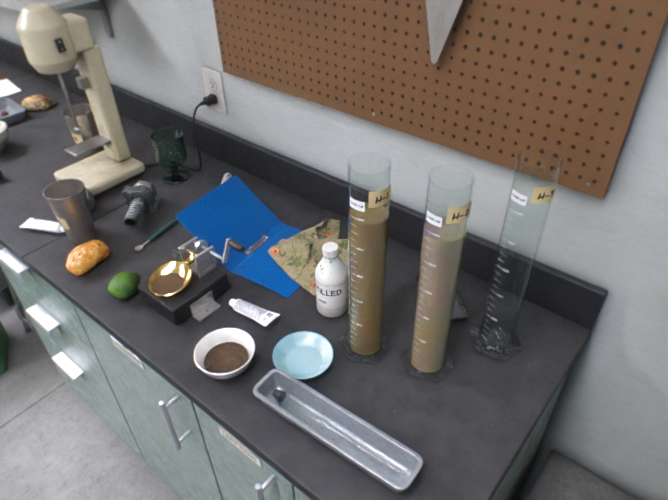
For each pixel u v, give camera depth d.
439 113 1.084
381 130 1.235
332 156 1.384
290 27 1.221
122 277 1.181
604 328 1.120
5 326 2.385
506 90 0.969
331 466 0.897
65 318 1.441
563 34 0.860
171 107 1.755
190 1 1.432
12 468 1.866
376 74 1.134
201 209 1.325
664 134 0.862
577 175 0.964
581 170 0.955
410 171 1.242
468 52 0.979
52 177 1.626
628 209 0.961
